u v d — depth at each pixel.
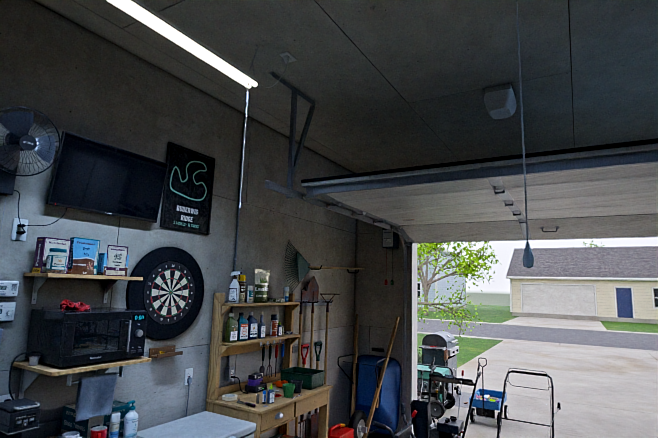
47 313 2.211
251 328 3.668
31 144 2.150
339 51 2.843
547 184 2.855
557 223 4.198
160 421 2.988
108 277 2.444
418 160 5.190
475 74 3.082
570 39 2.630
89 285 2.607
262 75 3.206
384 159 5.196
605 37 2.576
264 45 2.800
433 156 5.014
